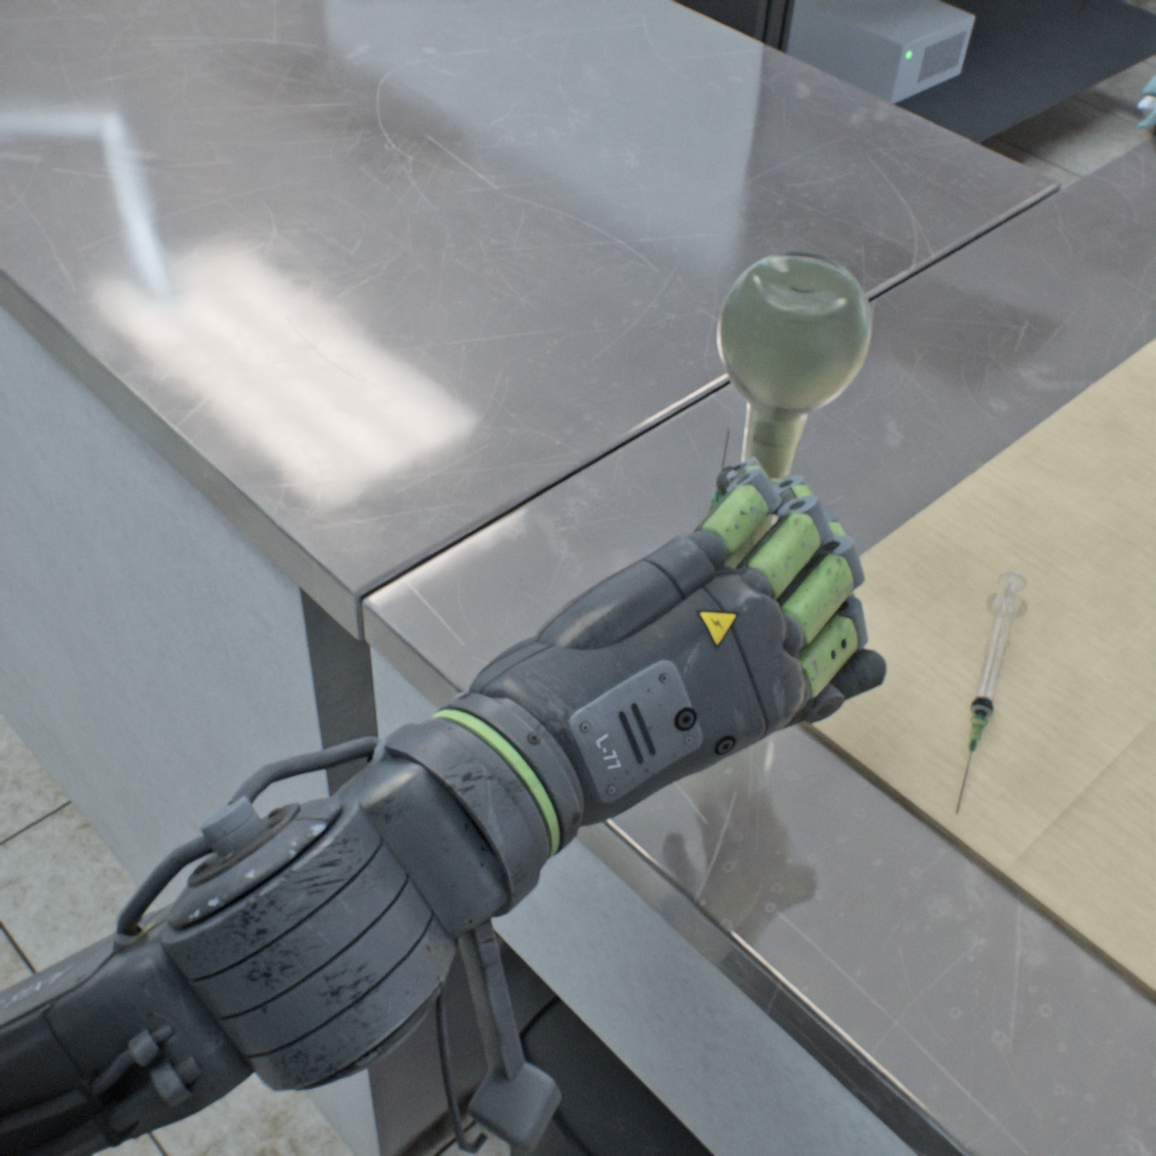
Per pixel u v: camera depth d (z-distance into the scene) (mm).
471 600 620
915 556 650
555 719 415
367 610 617
